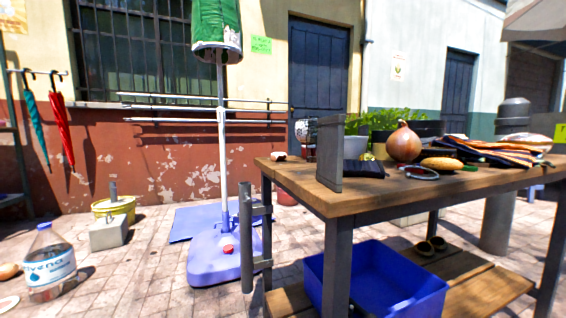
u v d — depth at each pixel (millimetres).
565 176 523
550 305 622
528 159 418
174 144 1911
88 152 1686
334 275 268
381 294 632
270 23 2093
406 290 638
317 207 257
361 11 2468
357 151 572
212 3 831
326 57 2461
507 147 469
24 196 1501
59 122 1462
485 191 380
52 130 1588
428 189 295
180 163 1950
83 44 1611
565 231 590
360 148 572
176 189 1965
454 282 679
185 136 1937
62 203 1665
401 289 650
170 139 1894
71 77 1591
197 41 859
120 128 1746
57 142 1608
